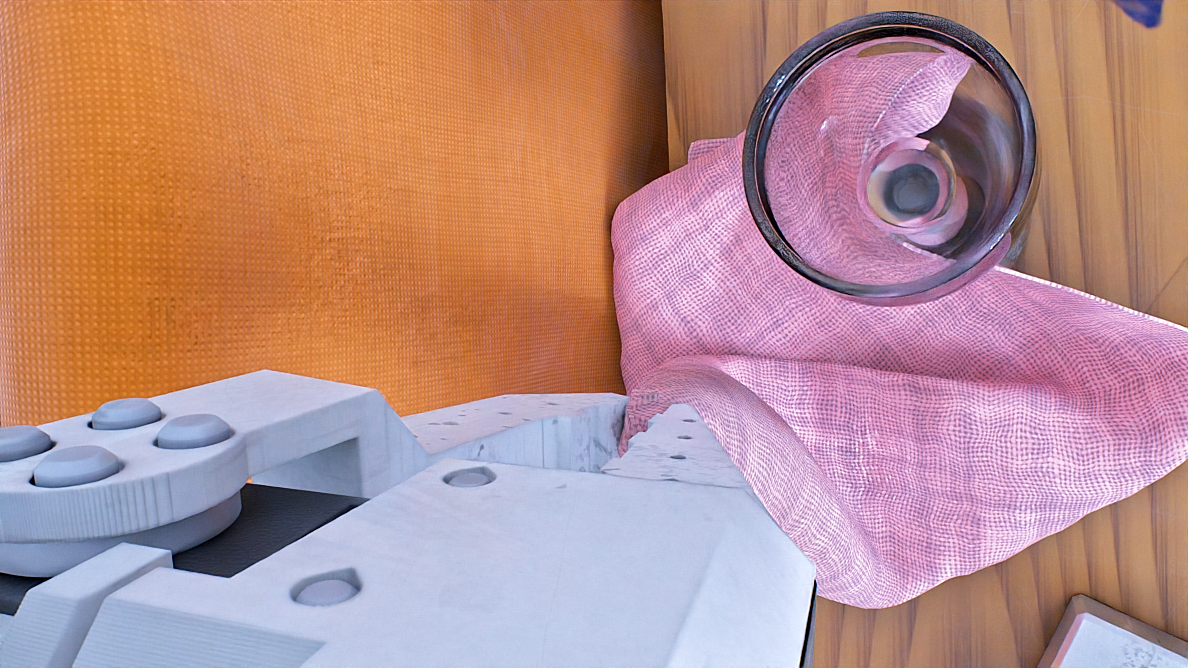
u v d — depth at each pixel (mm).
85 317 132
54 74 130
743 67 256
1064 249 225
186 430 71
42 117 131
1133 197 218
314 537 62
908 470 232
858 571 215
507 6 229
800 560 69
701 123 262
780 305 247
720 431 154
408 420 114
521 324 231
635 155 284
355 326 179
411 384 194
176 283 139
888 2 239
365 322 181
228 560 67
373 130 186
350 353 178
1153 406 203
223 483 70
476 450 106
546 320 242
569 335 254
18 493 61
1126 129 218
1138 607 222
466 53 213
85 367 132
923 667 244
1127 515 222
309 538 62
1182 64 212
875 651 249
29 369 135
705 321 254
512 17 231
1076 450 207
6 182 136
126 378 134
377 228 185
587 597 53
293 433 79
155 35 136
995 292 222
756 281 249
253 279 155
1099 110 220
